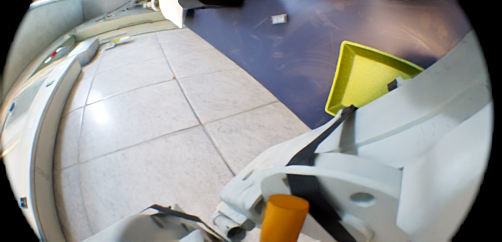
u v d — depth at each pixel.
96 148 0.209
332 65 0.151
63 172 0.136
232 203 0.073
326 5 0.121
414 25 0.056
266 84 0.260
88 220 0.106
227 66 0.519
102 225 0.114
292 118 0.382
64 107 0.238
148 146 0.250
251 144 0.303
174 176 0.223
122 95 0.328
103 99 0.304
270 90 0.258
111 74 0.385
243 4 0.224
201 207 0.196
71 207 0.100
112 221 0.129
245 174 0.106
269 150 0.131
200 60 0.523
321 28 0.142
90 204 0.129
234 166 0.261
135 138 0.254
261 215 0.058
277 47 0.208
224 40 0.321
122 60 0.458
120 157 0.217
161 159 0.239
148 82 0.384
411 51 0.071
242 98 0.402
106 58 0.460
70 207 0.098
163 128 0.287
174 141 0.272
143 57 0.490
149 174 0.213
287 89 0.223
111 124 0.259
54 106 0.181
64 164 0.148
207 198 0.209
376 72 0.108
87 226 0.095
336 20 0.122
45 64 0.424
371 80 0.115
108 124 0.257
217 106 0.363
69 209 0.094
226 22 0.288
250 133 0.323
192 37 0.717
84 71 0.373
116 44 0.580
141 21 1.469
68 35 0.803
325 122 0.187
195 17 0.412
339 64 0.127
